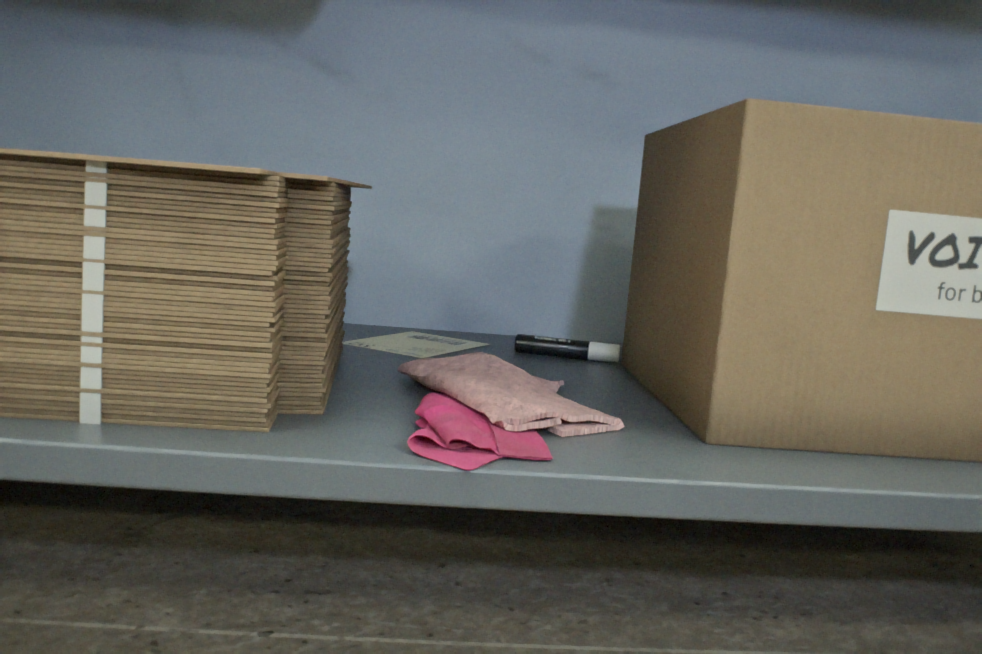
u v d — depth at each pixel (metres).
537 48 1.091
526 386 0.684
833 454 0.625
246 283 0.539
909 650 0.831
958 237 0.611
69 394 0.537
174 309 0.537
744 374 0.617
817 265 0.609
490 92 1.094
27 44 1.040
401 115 1.089
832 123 0.596
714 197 0.647
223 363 0.545
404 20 1.073
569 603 0.878
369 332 1.009
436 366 0.730
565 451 0.574
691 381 0.670
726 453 0.603
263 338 0.547
